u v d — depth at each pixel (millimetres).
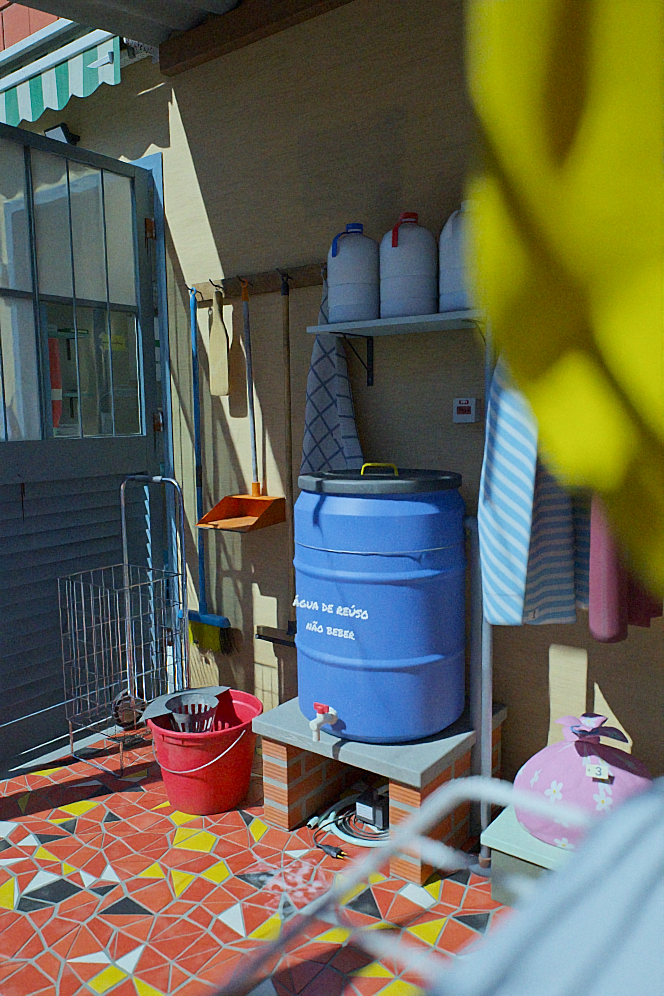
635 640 1932
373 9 2203
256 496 2629
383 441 2337
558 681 2070
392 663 1837
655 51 214
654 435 215
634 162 219
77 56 2791
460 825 1964
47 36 2938
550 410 242
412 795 1792
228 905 1755
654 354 221
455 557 1903
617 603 1463
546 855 1656
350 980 1519
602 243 224
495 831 1753
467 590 2211
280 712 2102
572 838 1660
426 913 1717
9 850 1989
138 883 1842
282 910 1734
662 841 347
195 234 2733
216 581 2857
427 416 2234
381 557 1811
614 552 1437
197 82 2653
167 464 2947
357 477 2012
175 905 1757
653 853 339
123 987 1509
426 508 1829
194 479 2870
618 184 221
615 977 248
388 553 1809
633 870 329
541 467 1622
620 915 298
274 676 2721
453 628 1918
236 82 2544
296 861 1922
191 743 2074
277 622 2686
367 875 362
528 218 219
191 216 2736
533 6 207
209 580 2879
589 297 229
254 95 2503
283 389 2558
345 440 2233
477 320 1937
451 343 2162
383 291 2061
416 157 2170
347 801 2184
